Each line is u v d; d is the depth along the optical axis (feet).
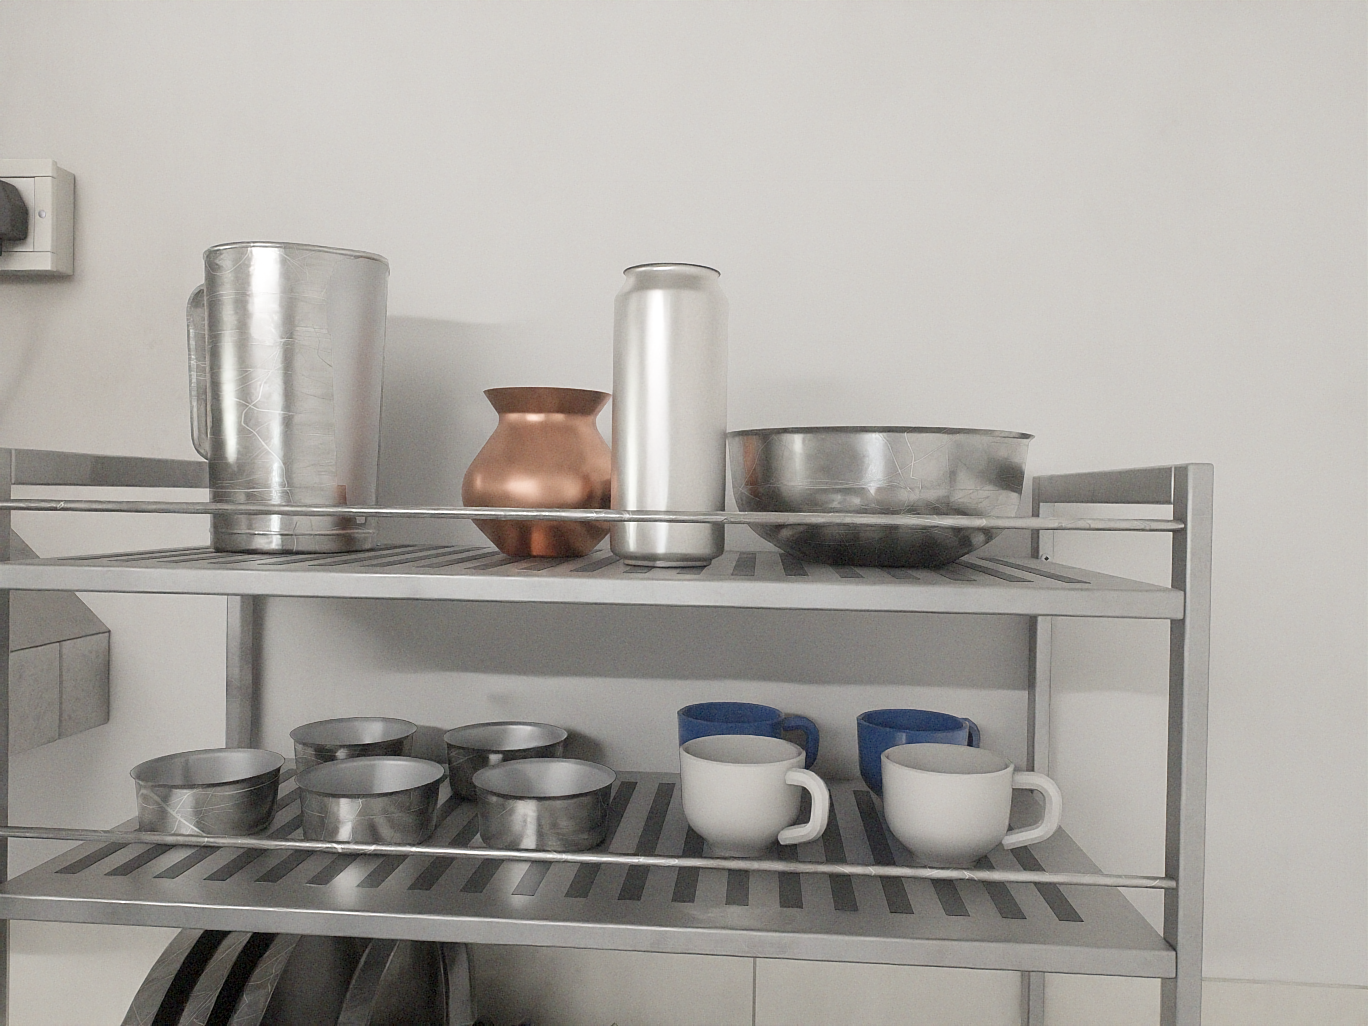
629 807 2.276
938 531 1.901
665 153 2.587
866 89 2.547
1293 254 2.473
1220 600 2.495
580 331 2.609
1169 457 2.501
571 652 2.620
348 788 2.158
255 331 2.061
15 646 2.373
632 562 1.899
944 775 1.866
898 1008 2.543
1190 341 2.494
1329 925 2.484
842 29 2.550
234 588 1.698
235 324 2.071
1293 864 2.489
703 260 2.583
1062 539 2.522
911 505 1.864
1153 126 2.495
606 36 2.595
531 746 2.529
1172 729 1.624
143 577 1.710
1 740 1.779
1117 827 2.520
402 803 1.958
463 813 2.213
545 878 1.846
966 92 2.528
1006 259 2.525
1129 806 2.517
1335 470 2.471
